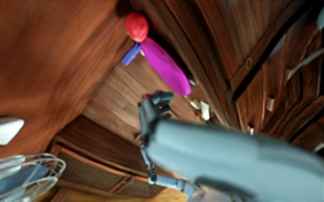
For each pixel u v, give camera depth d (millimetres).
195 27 170
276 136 138
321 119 96
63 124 365
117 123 676
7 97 103
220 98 236
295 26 254
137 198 756
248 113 338
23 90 112
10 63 86
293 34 269
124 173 528
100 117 617
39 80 125
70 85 240
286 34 262
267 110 431
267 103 390
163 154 60
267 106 401
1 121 110
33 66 104
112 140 627
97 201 524
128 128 722
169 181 495
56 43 115
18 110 124
